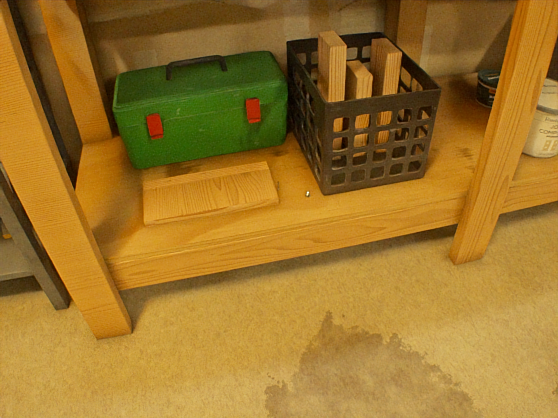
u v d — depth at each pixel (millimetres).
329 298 1117
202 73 1121
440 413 883
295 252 1049
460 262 1167
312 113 1002
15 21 1033
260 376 971
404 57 1055
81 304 954
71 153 1376
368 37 1160
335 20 1286
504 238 1233
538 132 1078
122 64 1233
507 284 1115
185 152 1150
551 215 1290
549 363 940
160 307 1115
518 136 912
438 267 1171
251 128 1144
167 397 939
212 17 1205
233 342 1037
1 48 576
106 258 936
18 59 599
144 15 1158
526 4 716
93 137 1251
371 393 929
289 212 1017
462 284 1125
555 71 1282
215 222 1003
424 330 1035
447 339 1012
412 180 1081
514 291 1097
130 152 1113
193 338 1048
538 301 1068
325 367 981
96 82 1148
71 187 787
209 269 1023
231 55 1193
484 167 960
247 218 1008
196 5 1173
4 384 954
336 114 908
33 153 697
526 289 1099
